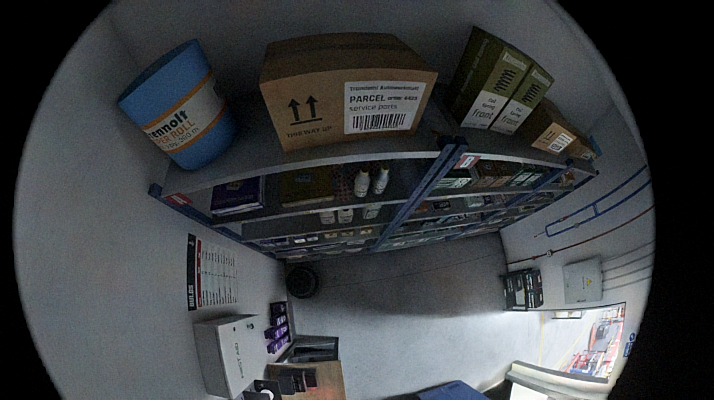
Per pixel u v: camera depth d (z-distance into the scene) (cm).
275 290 190.7
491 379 172.6
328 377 122.6
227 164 53.0
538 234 155.2
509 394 151.0
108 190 31.2
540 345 173.1
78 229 19.4
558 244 125.5
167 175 54.0
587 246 79.2
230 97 63.5
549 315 187.6
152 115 28.0
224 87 57.7
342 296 226.2
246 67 51.9
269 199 88.7
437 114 60.3
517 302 195.4
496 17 21.6
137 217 44.9
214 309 84.8
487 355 187.3
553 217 131.9
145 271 46.1
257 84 61.1
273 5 29.7
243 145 54.9
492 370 177.6
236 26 33.8
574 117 49.2
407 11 33.3
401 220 117.7
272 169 53.0
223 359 60.7
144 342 36.1
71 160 14.1
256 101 61.9
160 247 55.9
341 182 88.4
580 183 78.0
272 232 119.7
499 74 30.1
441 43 44.3
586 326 147.9
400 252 238.9
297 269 217.4
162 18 16.0
